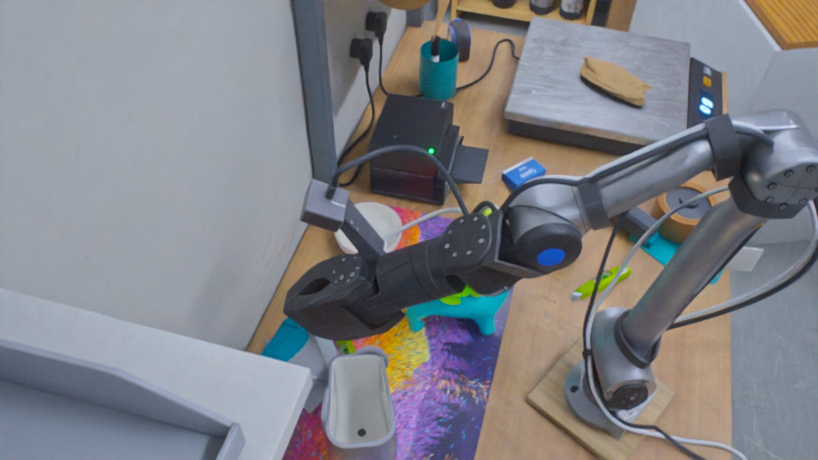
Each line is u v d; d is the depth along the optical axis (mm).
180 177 765
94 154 612
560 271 1162
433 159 752
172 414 377
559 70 1394
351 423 955
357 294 776
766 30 1767
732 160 653
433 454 957
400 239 1198
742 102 1874
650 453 965
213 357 421
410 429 980
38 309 440
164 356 420
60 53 545
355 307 793
